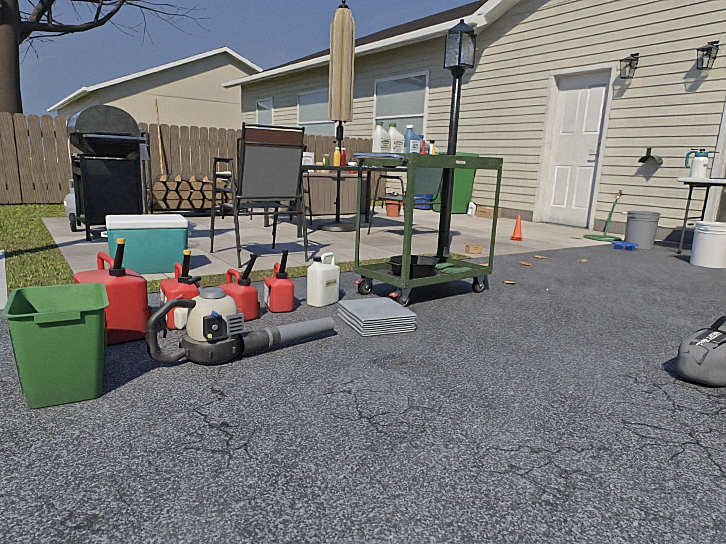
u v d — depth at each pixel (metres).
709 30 5.506
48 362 1.599
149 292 2.976
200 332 1.953
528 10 7.270
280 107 13.886
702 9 5.544
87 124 4.335
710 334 2.031
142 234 3.329
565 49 6.866
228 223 6.017
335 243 4.921
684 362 1.994
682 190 5.842
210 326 1.921
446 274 2.978
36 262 3.582
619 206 6.442
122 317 2.161
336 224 5.795
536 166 7.380
